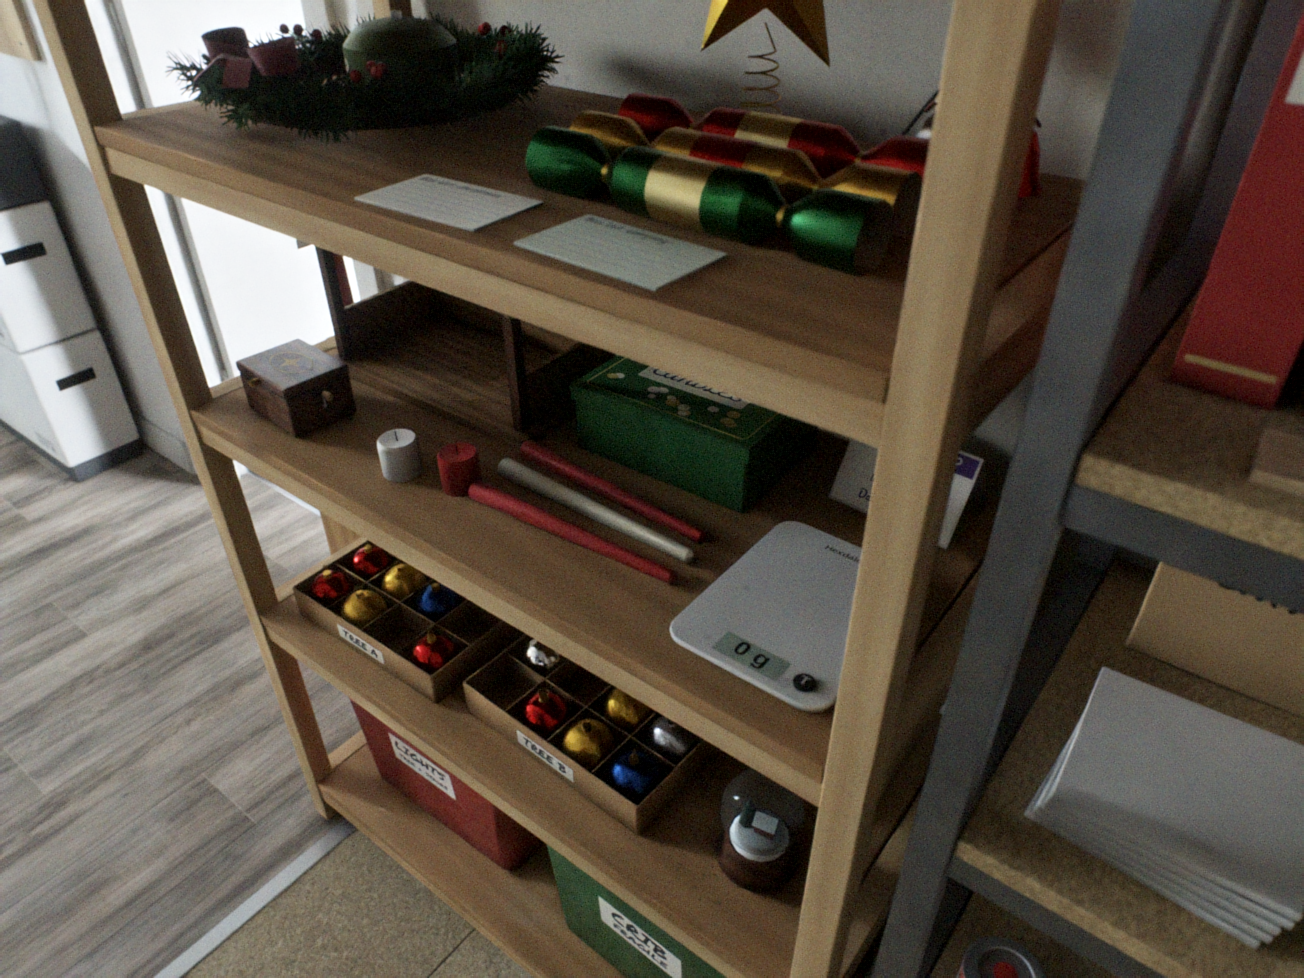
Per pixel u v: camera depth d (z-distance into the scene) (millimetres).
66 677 1809
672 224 657
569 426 1049
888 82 831
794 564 819
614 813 998
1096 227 396
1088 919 594
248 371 1023
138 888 1443
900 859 967
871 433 499
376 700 1146
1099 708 687
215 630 1917
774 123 728
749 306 544
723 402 933
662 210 643
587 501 899
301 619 1265
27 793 1588
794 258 607
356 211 692
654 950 1106
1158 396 496
